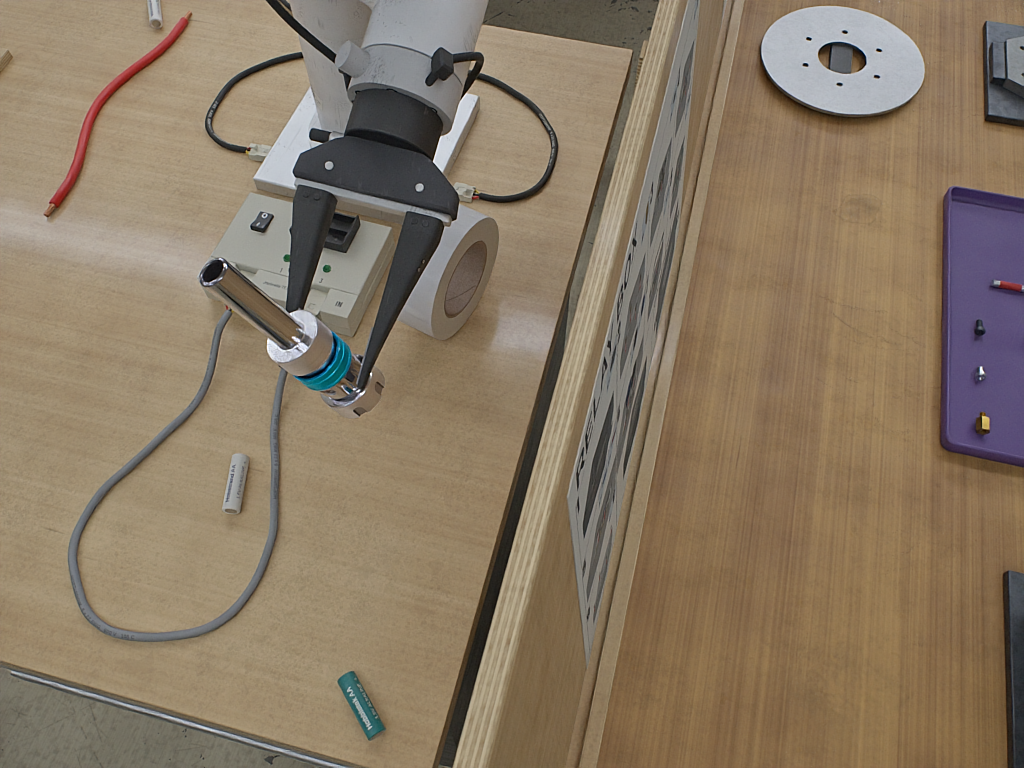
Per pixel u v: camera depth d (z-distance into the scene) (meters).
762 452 0.743
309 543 0.704
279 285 0.789
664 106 0.496
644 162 0.449
